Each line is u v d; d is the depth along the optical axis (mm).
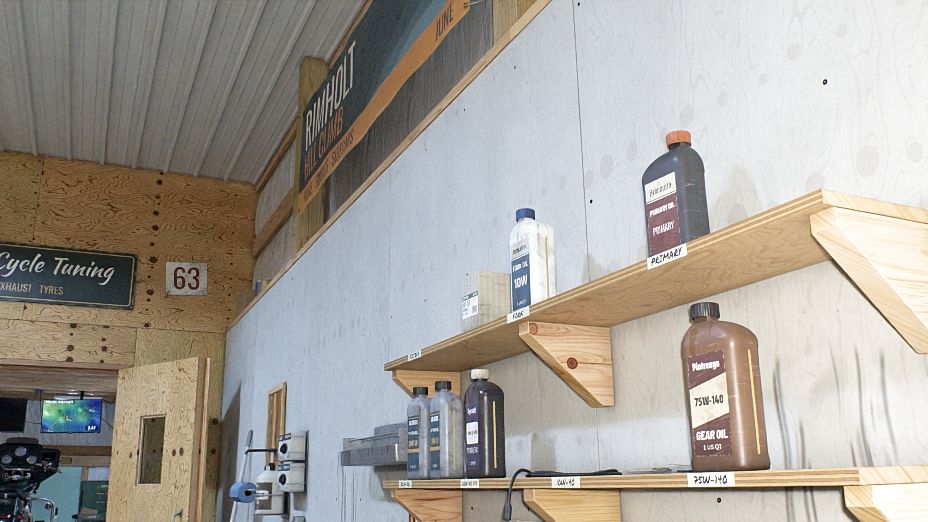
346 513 2982
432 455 1905
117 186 6021
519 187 1986
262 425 4537
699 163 1270
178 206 6182
